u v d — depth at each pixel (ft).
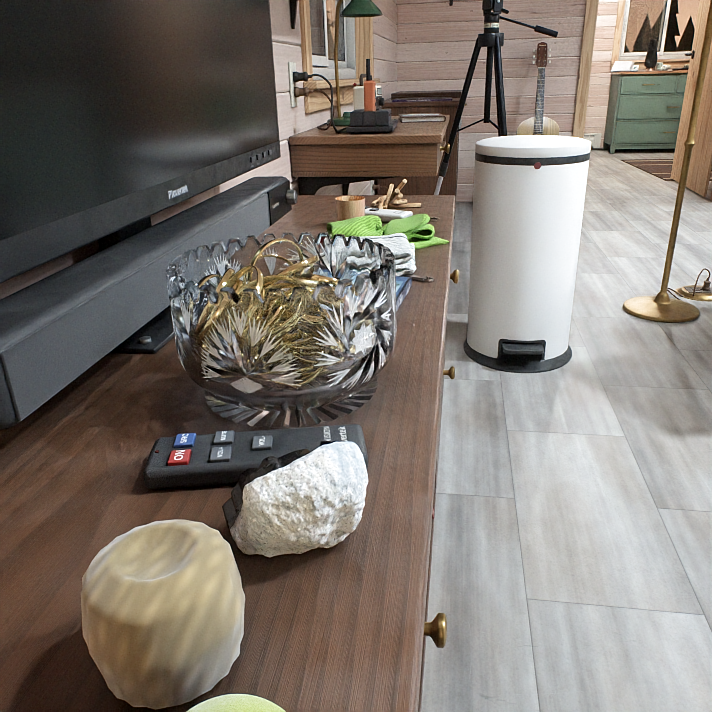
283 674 1.046
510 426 5.683
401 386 2.005
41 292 1.785
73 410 1.916
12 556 1.327
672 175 17.850
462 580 3.969
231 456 1.542
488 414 5.894
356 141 5.649
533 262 6.359
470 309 7.081
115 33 2.072
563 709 3.149
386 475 1.560
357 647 1.091
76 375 1.724
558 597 3.820
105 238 2.552
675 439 5.410
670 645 3.481
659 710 3.130
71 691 1.027
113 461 1.651
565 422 5.721
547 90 14.450
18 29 1.623
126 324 1.976
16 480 1.583
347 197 4.213
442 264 3.282
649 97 22.971
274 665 1.062
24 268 1.681
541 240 6.269
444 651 3.484
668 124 23.224
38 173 1.721
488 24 8.799
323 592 1.210
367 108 5.671
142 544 1.016
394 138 5.589
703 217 13.378
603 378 6.518
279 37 5.363
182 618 0.908
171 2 2.456
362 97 7.291
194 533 1.019
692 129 7.358
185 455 1.534
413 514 1.418
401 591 1.207
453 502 4.696
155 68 2.349
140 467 1.621
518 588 3.895
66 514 1.452
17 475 1.603
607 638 3.535
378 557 1.294
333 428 1.652
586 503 4.642
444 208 4.657
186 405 1.926
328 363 1.669
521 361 6.835
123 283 1.949
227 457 1.521
